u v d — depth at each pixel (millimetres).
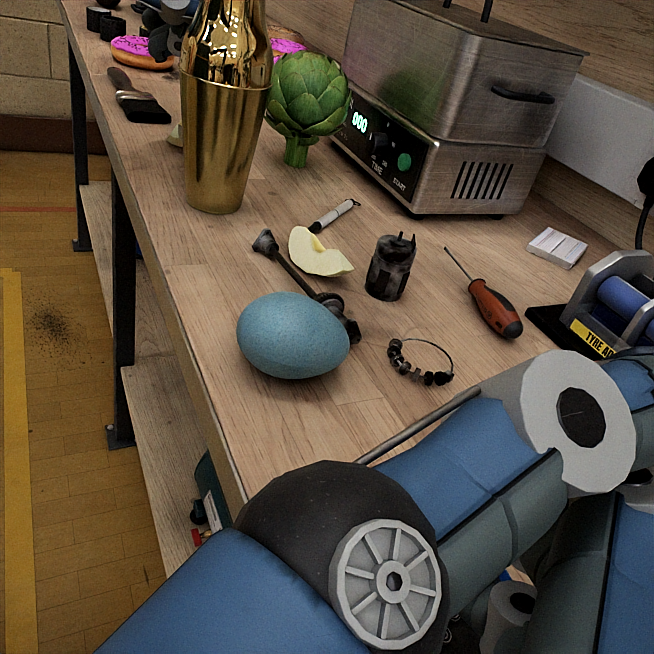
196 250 504
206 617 72
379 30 673
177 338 426
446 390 418
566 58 599
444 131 596
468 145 618
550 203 829
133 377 1210
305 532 80
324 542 79
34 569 1085
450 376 419
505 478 98
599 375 116
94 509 1212
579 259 679
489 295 504
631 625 98
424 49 601
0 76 2362
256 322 356
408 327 476
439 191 640
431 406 400
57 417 1389
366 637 72
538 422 105
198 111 499
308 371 367
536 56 582
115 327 1162
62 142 2599
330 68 646
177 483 1019
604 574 107
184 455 1073
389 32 655
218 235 535
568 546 120
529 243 661
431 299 523
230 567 78
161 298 470
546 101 590
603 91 689
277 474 322
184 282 459
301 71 638
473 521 91
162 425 1121
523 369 110
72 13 1165
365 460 103
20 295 1733
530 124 635
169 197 577
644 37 687
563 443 105
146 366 1246
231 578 76
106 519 1200
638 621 100
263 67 489
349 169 761
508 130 627
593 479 105
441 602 83
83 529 1171
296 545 79
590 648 91
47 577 1078
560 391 110
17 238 1981
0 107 2430
